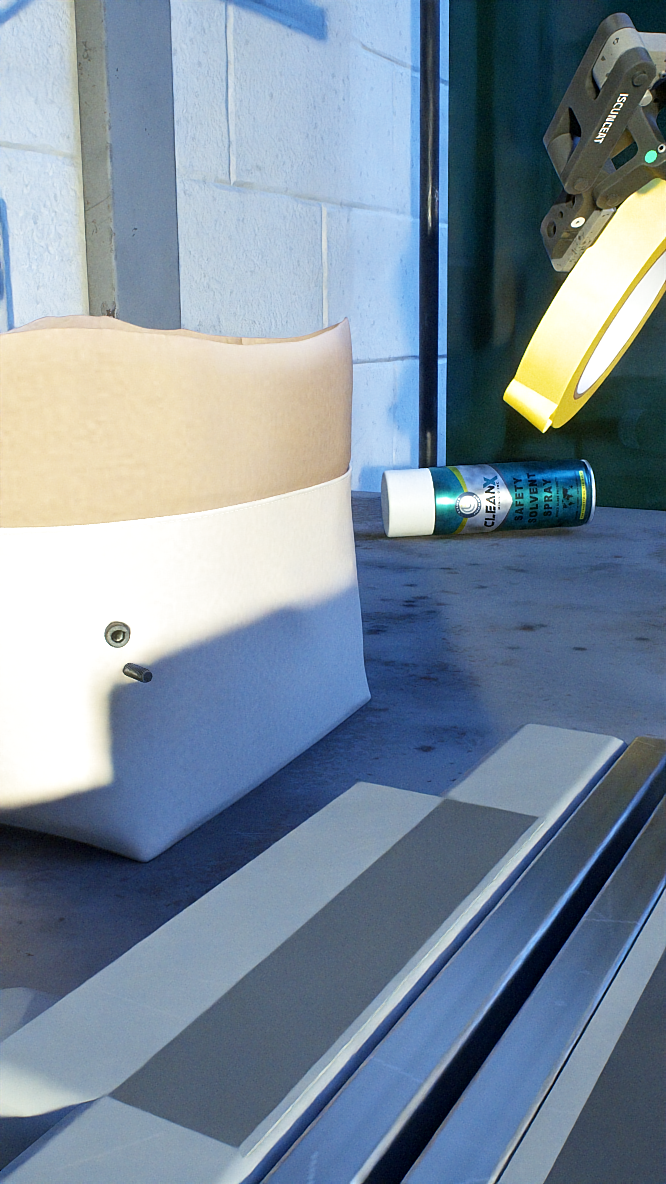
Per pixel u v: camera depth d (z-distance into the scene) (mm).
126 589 398
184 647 418
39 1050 100
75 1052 99
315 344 467
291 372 448
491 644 690
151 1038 101
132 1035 102
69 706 400
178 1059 98
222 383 411
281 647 473
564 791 155
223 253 1230
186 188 1161
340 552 521
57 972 341
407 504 1010
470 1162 85
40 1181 84
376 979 110
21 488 378
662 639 696
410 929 119
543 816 147
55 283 1013
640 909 123
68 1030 102
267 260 1306
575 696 591
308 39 1334
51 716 400
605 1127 89
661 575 873
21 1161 86
